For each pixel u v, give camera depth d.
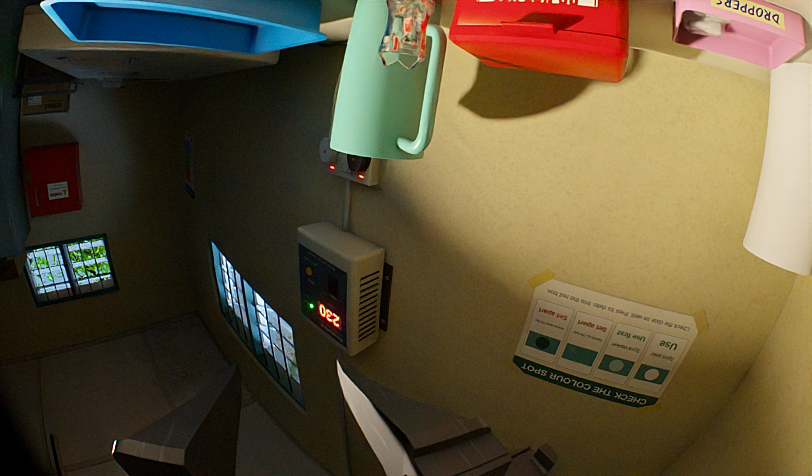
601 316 0.423
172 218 1.800
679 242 0.355
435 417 0.083
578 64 0.255
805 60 0.136
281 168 0.847
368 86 0.333
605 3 0.191
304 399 1.029
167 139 1.661
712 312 0.323
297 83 0.772
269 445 1.177
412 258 0.611
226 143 1.104
